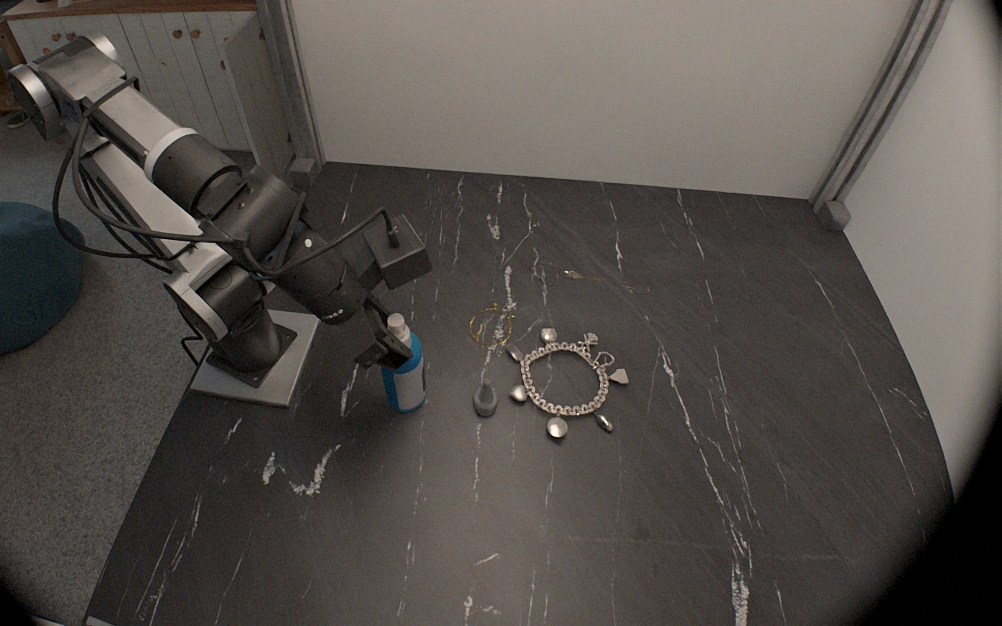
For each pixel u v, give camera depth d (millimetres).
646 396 629
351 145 954
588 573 486
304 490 550
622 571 486
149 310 1758
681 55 748
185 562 490
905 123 691
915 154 667
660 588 472
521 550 505
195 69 2090
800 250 804
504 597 472
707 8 694
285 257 425
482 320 716
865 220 776
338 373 658
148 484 548
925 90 647
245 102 1839
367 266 475
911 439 561
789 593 454
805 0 661
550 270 782
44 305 1590
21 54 2183
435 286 761
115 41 2027
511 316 719
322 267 440
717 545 498
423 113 883
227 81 2119
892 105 703
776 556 484
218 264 563
